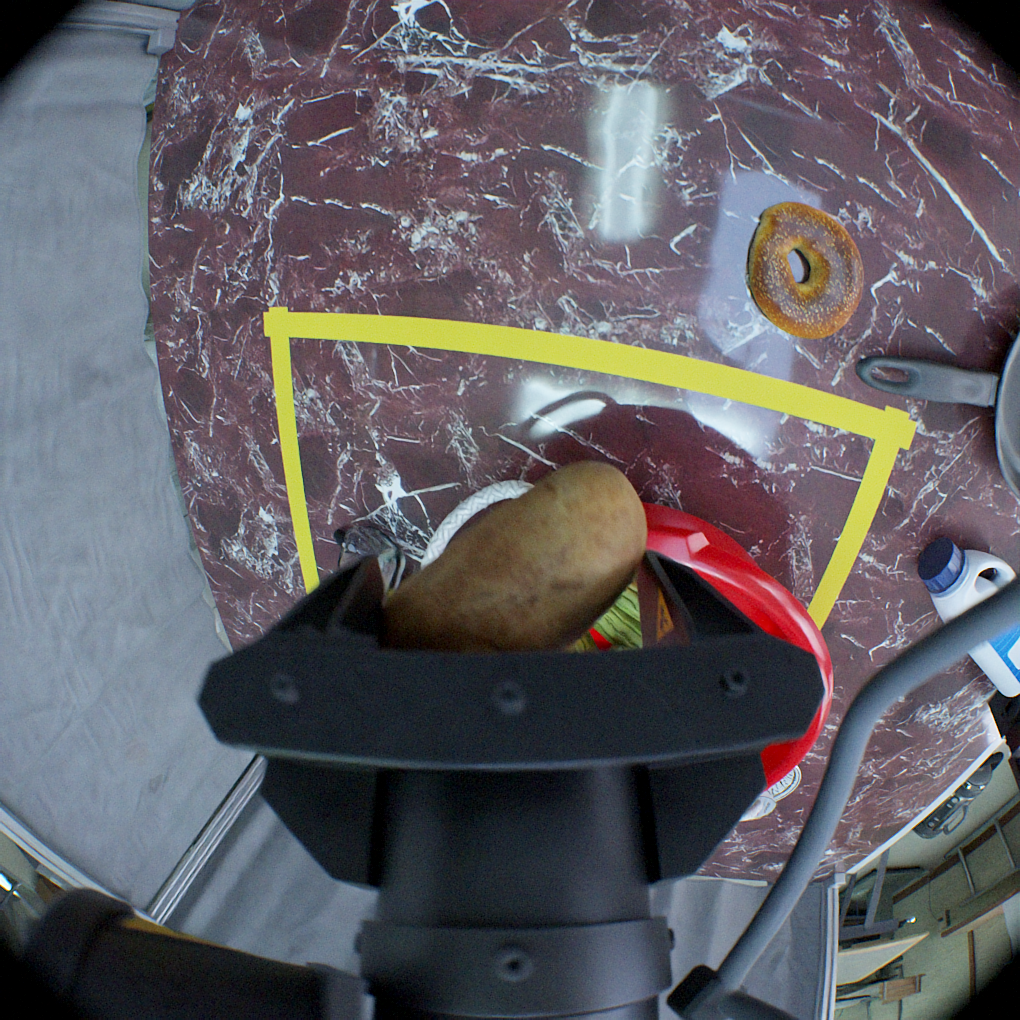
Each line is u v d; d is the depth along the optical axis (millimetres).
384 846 83
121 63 277
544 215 355
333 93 332
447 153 346
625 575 141
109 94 303
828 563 422
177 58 321
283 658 81
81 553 498
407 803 84
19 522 382
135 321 500
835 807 60
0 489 354
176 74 334
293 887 726
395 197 376
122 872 520
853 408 351
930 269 270
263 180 392
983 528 345
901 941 764
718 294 347
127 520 576
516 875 68
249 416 541
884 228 271
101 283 429
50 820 395
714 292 347
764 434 389
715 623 134
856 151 248
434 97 321
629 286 366
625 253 354
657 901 767
